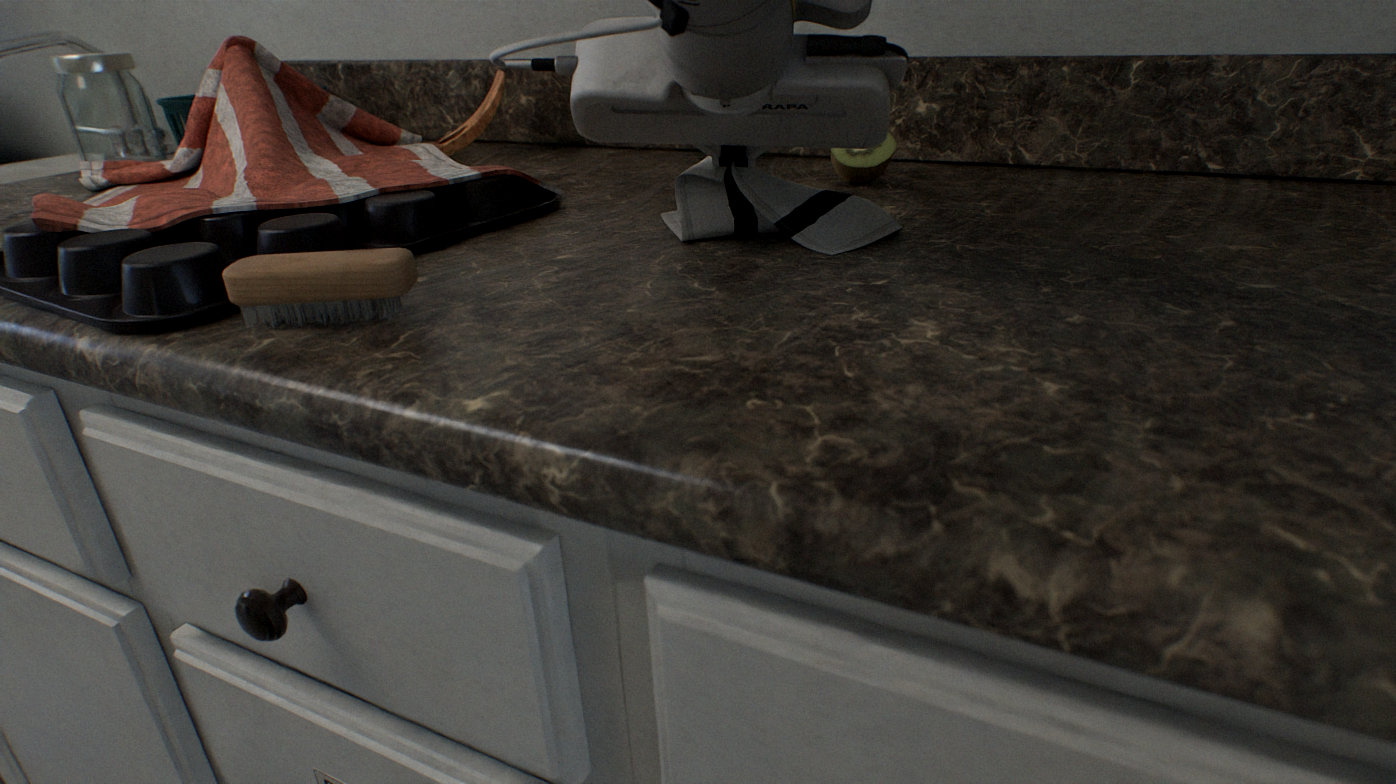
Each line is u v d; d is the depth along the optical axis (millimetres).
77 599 615
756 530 280
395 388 363
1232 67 668
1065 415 318
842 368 366
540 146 993
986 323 410
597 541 355
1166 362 360
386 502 391
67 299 494
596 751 419
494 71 987
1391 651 208
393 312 456
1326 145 661
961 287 462
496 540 363
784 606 314
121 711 680
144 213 565
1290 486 268
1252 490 267
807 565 276
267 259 438
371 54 1085
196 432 464
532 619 370
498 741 419
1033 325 406
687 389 351
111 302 487
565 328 424
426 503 389
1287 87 657
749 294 463
